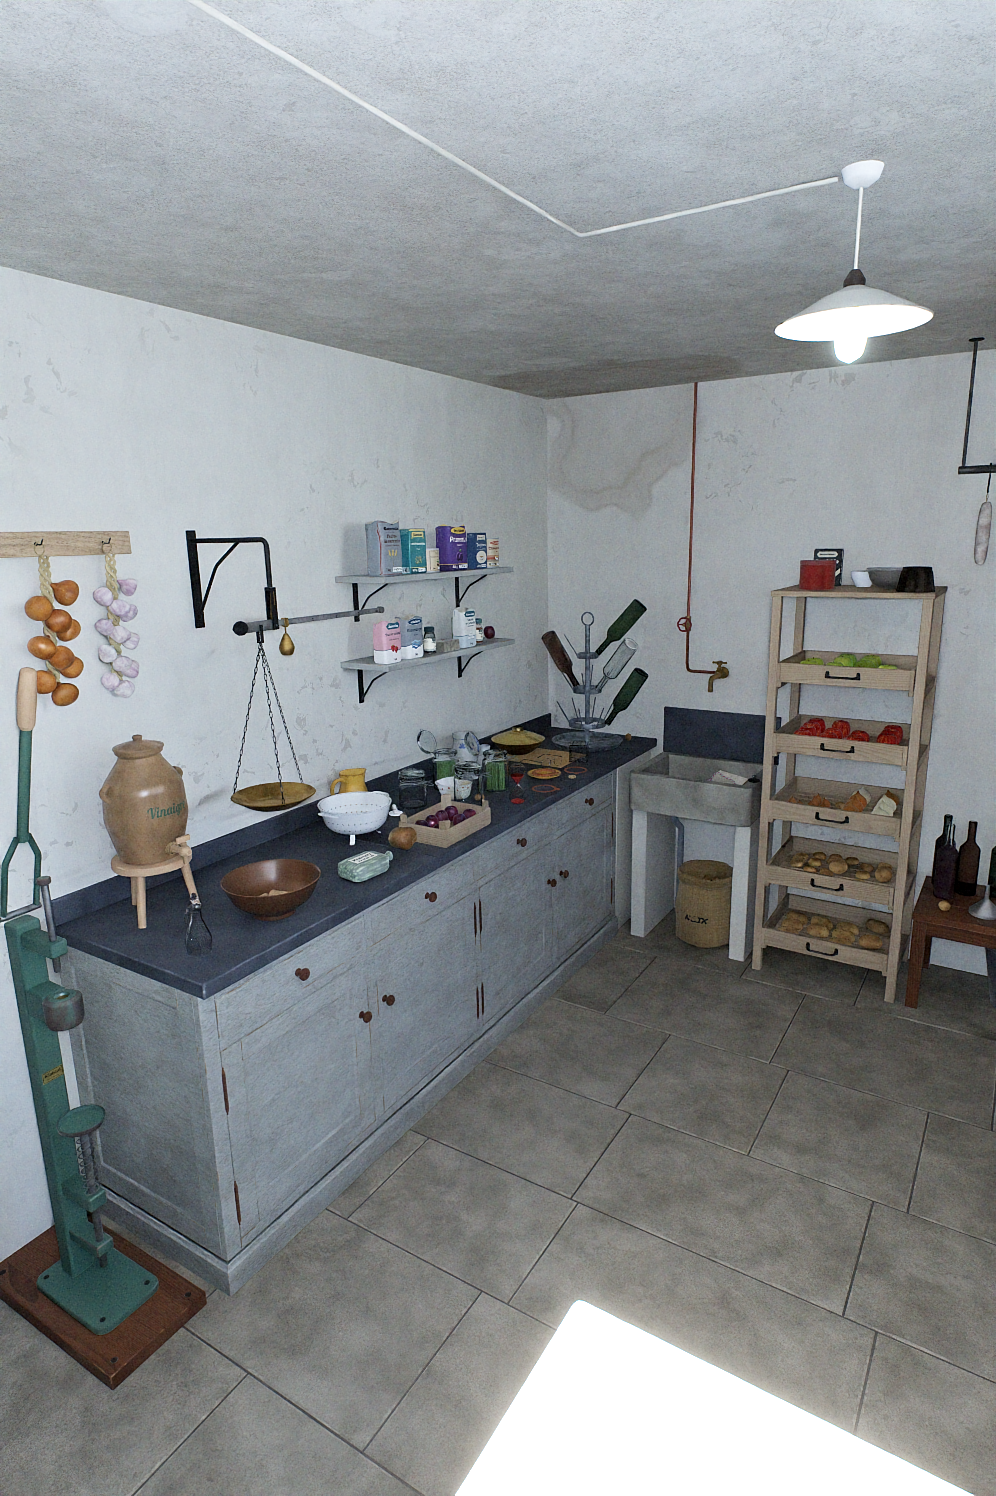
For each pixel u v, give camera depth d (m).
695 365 3.308
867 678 3.171
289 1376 1.928
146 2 1.013
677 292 2.291
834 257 2.021
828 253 1.991
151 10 1.029
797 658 3.551
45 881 1.833
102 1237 2.059
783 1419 0.129
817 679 3.266
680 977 3.616
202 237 1.803
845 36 1.113
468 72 1.181
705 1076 2.958
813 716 3.695
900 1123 2.705
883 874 3.471
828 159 1.483
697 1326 2.029
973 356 2.950
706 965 3.712
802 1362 1.936
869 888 3.329
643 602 4.033
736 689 3.885
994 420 3.157
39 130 1.322
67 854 2.258
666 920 4.149
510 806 3.146
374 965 2.498
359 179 1.527
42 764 2.174
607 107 1.286
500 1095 2.879
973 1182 2.457
